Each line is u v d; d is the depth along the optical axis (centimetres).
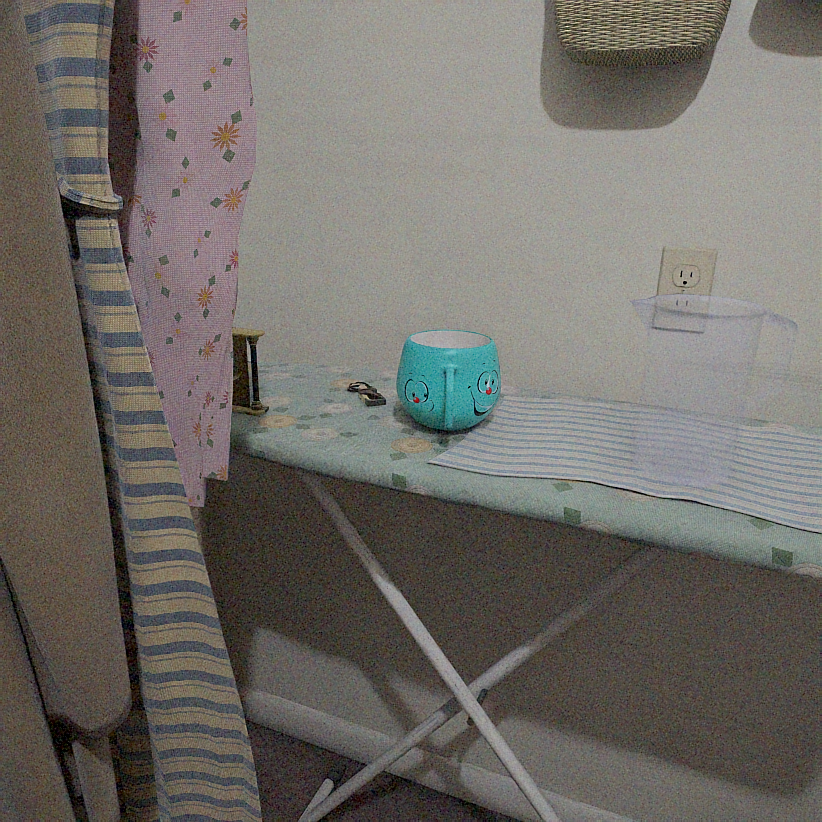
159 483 52.6
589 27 78.3
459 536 119.4
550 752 126.1
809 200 84.1
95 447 41.1
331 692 143.9
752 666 105.6
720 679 108.3
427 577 124.8
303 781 140.0
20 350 35.9
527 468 71.3
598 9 77.4
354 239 109.9
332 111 104.8
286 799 135.8
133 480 52.0
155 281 55.6
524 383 106.1
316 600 137.4
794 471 72.3
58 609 40.6
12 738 43.2
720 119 85.2
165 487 52.7
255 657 149.9
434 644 94.7
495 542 116.9
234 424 82.6
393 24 97.3
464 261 103.9
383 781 140.4
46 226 35.8
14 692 42.4
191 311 55.2
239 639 150.1
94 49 42.7
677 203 90.1
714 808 116.0
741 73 82.9
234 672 154.2
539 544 113.7
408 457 74.2
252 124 48.2
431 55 96.5
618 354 99.1
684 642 108.8
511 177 97.4
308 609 139.1
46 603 40.0
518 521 113.9
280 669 147.9
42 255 35.8
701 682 109.8
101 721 45.4
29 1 43.8
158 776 63.9
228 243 52.5
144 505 52.7
